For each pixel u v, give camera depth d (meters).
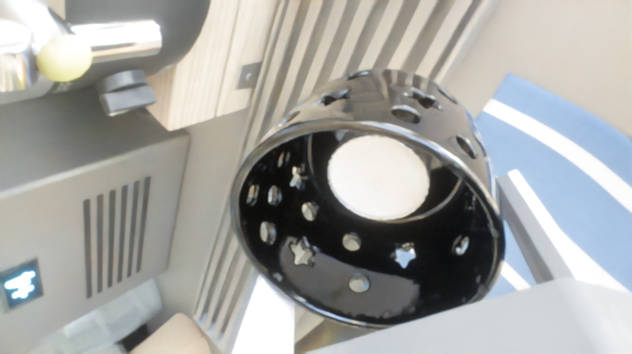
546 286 0.085
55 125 0.442
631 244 0.248
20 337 0.523
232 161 0.471
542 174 0.266
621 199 0.243
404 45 0.272
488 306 0.088
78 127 0.451
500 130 0.273
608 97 0.231
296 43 0.350
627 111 0.228
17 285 0.454
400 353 0.089
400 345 0.090
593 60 0.230
